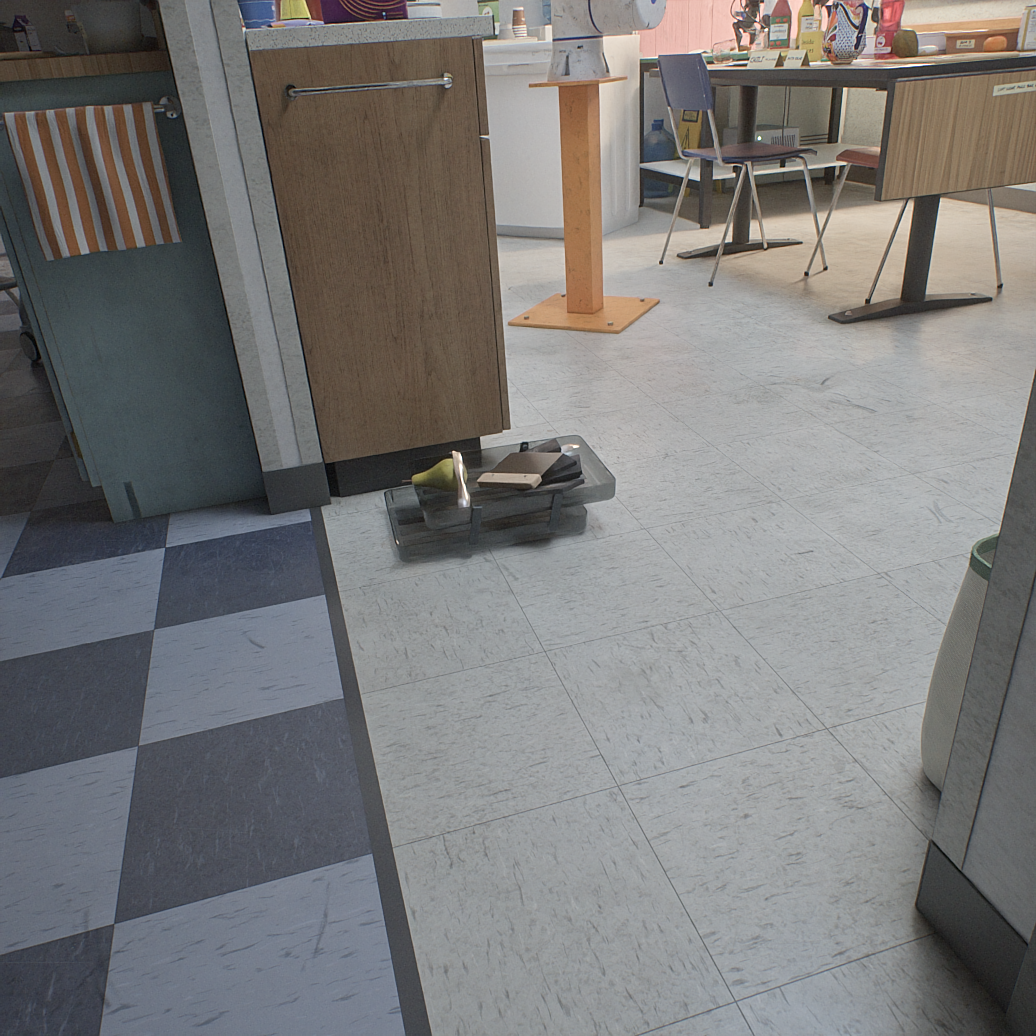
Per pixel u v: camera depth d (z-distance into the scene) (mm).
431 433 1904
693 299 3197
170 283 1705
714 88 4074
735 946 913
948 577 1494
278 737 1244
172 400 1803
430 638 1433
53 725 1298
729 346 2685
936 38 2851
